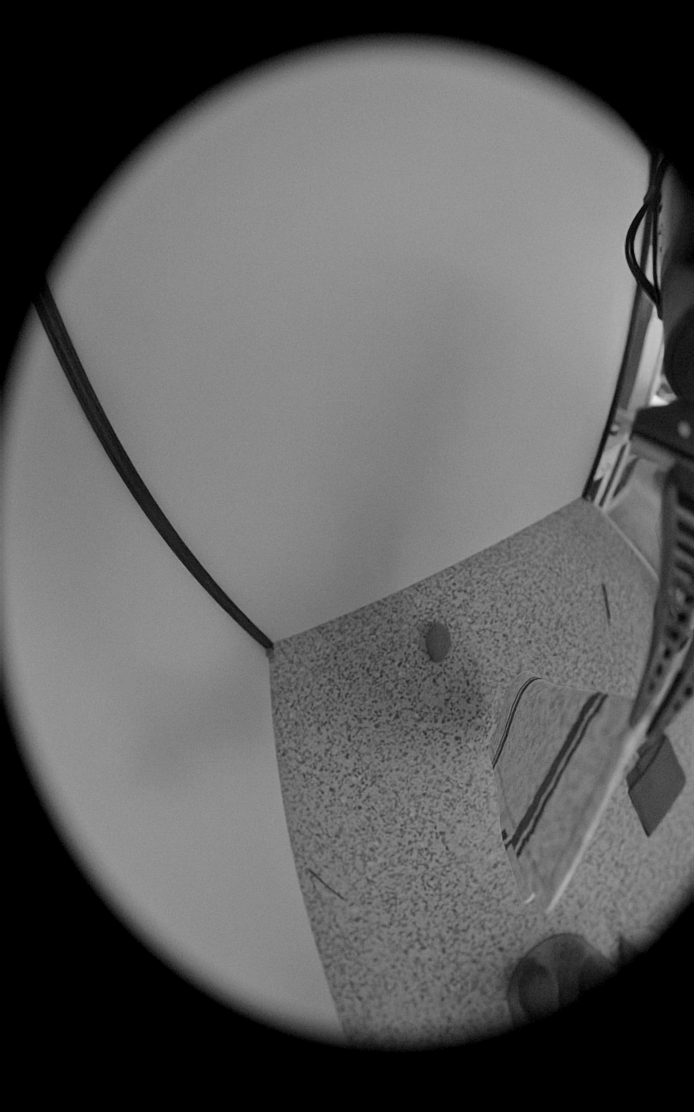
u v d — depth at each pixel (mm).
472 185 156
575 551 627
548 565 618
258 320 205
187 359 187
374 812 338
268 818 281
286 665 549
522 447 496
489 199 171
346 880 250
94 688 99
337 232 173
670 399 2033
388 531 502
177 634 267
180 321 156
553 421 479
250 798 270
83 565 119
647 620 434
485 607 580
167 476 251
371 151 113
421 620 587
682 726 242
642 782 220
